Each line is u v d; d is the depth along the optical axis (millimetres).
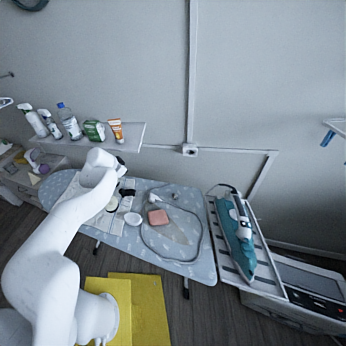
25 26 676
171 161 846
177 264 481
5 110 1252
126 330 439
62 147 1252
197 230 554
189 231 558
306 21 350
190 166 813
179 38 481
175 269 471
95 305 359
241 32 413
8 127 1443
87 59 658
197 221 582
